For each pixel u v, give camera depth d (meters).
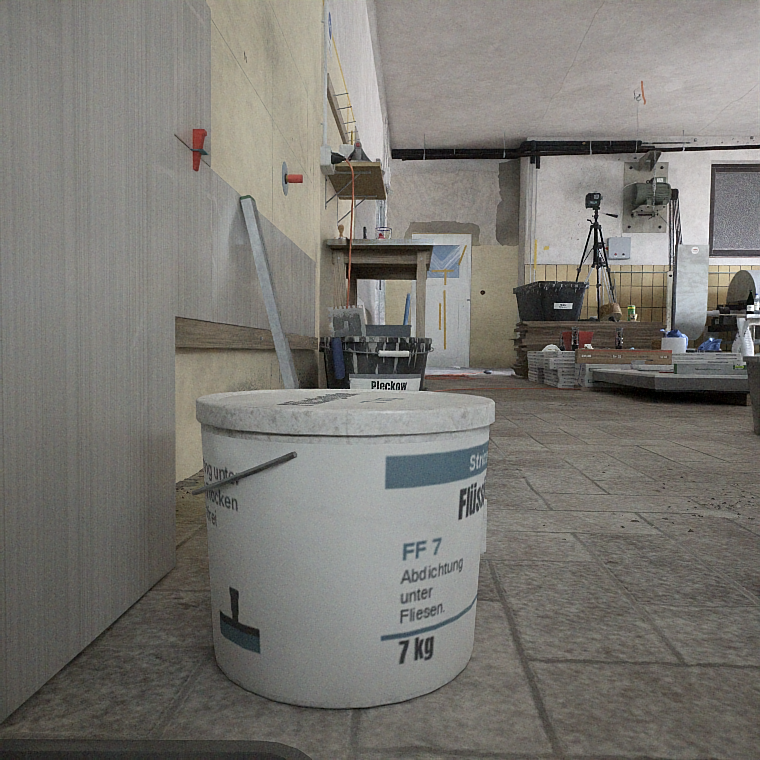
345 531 0.422
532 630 0.563
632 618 0.592
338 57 3.624
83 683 0.466
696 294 8.195
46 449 0.453
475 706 0.442
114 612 0.561
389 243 3.070
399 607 0.435
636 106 8.011
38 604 0.446
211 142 1.322
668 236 9.158
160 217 0.649
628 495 1.105
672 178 9.119
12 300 0.413
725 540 0.844
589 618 0.591
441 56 6.712
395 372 1.964
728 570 0.727
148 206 0.619
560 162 9.180
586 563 0.745
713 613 0.606
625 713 0.436
